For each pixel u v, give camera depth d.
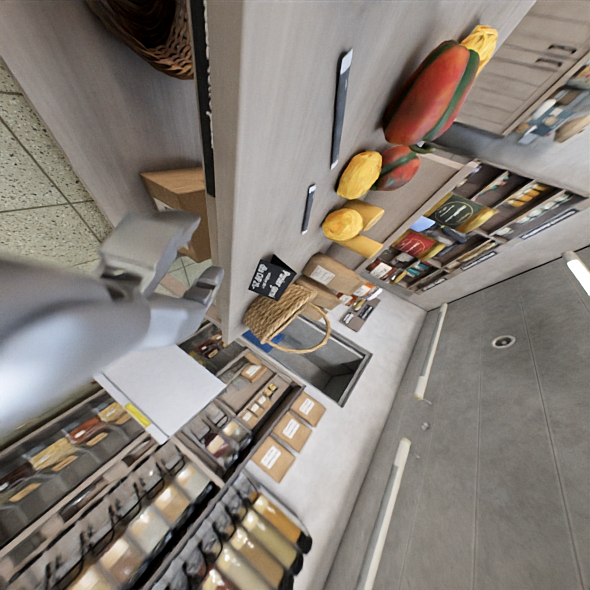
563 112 1.558
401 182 0.321
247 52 0.099
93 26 0.317
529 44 1.295
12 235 0.597
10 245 0.611
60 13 0.291
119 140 0.441
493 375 1.718
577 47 1.221
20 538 1.112
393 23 0.147
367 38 0.141
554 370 1.403
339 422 2.131
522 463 1.144
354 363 3.746
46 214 0.615
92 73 0.350
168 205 0.551
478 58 0.179
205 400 1.217
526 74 1.372
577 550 0.817
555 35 1.235
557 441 1.111
